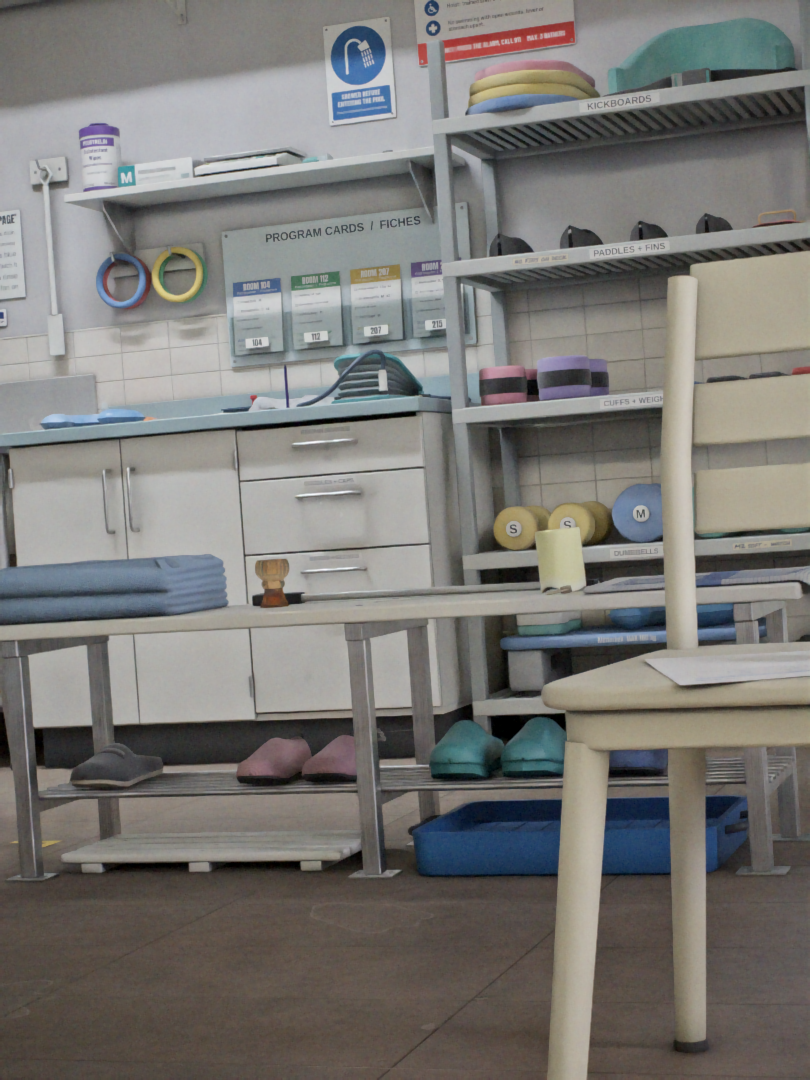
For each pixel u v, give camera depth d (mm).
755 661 1919
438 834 3387
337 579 5103
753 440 2186
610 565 5495
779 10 5302
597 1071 2166
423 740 3727
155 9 5879
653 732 1784
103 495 5265
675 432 2193
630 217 5448
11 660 3648
